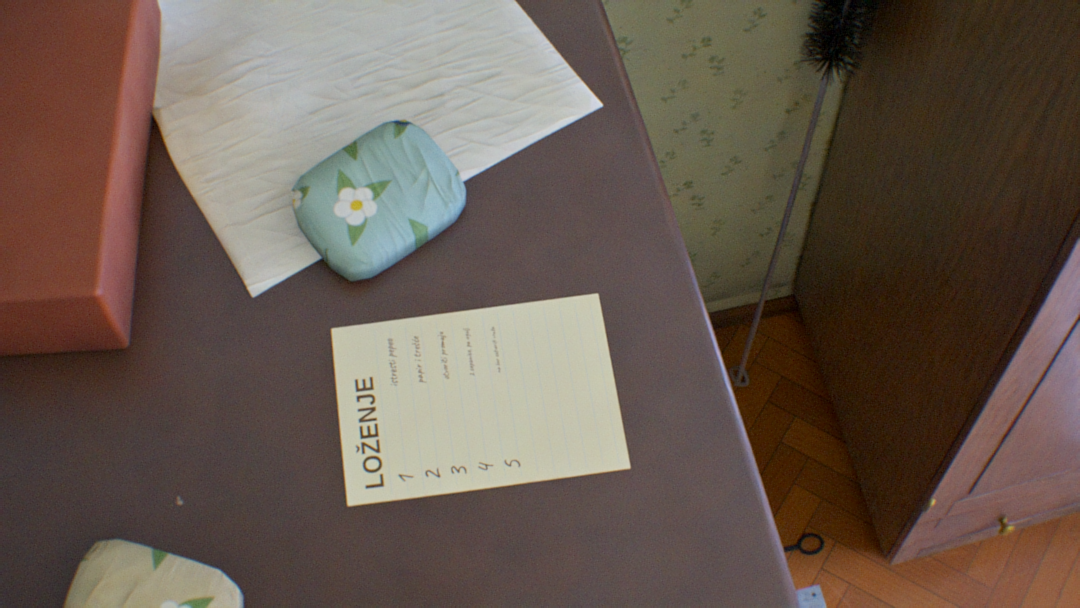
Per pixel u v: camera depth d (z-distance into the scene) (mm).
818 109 2112
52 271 748
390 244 809
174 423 777
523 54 894
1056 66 1476
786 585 734
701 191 2375
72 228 760
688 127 2207
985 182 1737
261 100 874
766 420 2700
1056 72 1480
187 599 711
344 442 772
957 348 1946
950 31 1736
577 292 816
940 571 2554
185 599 711
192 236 834
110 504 754
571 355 796
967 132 1758
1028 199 1624
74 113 798
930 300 2013
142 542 744
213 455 769
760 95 2176
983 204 1758
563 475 763
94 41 823
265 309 811
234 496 757
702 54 2055
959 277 1888
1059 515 2477
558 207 842
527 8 914
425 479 762
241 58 890
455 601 731
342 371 792
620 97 880
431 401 783
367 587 734
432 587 734
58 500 755
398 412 780
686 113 2174
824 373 2617
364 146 833
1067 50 1442
